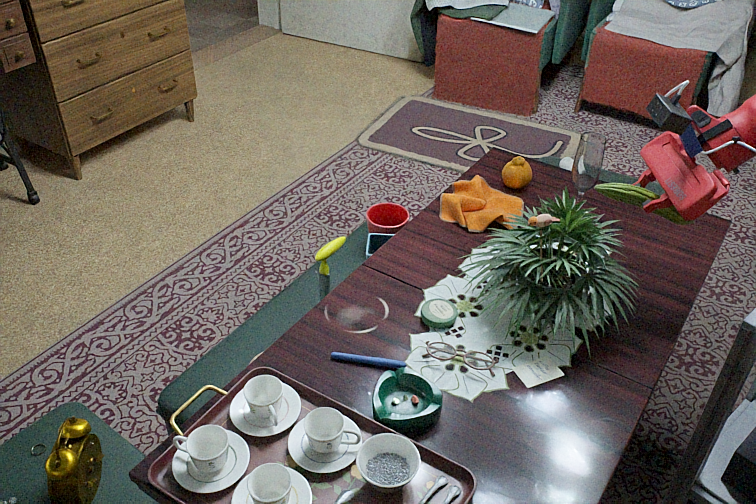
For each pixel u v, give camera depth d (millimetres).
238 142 3098
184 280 2333
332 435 1089
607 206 1640
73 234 2538
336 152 3031
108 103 2780
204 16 4371
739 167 2974
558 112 3364
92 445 1196
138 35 2787
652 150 1324
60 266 2392
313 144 3093
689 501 1700
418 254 1484
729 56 2911
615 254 1494
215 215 2647
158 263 2412
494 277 1288
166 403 1391
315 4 3936
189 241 2515
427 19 3384
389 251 1491
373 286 1399
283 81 3616
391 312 1339
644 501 1698
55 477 1104
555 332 1188
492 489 1036
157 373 2004
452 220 1580
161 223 2600
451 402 1166
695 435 1497
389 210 1789
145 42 2827
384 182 2839
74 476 1128
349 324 1311
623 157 3028
